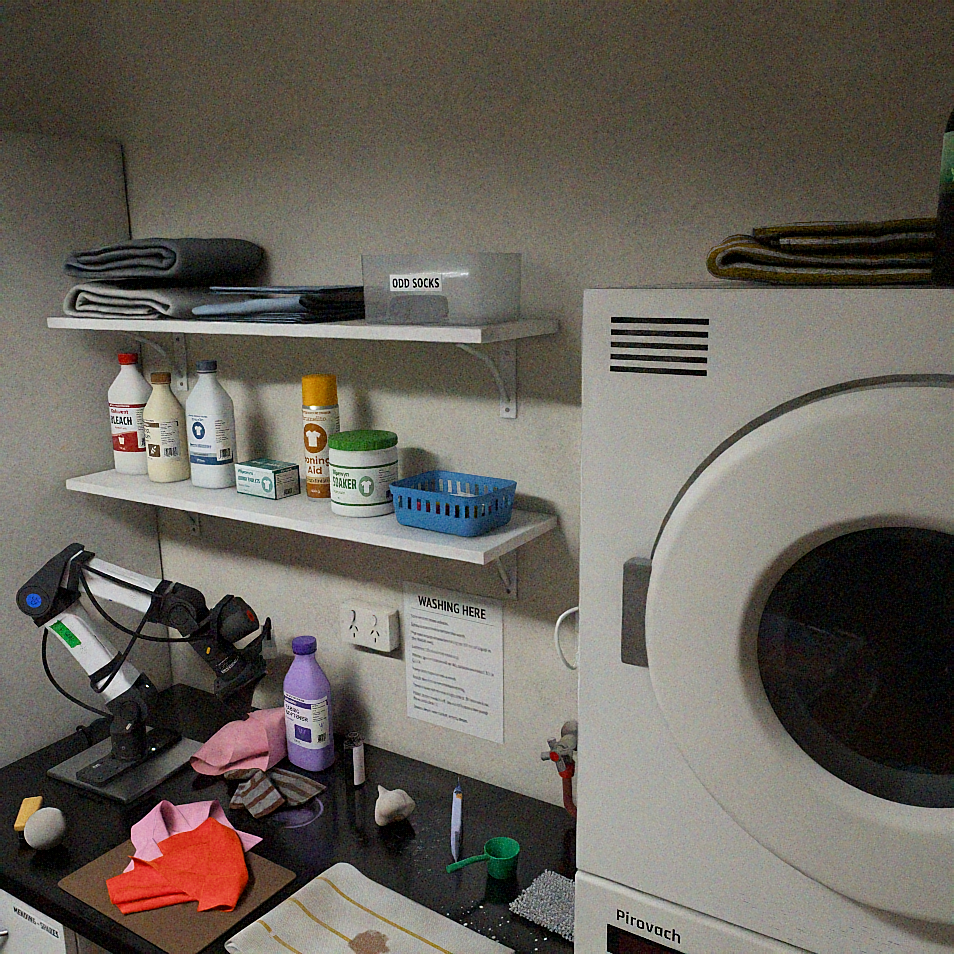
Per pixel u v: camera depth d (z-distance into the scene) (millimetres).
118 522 1931
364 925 1300
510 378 1473
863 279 822
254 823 1553
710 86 1228
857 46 1127
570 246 1379
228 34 1646
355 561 1735
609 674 906
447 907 1343
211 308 1479
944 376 701
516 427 1491
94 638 1672
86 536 1869
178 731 1867
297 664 1692
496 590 1576
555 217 1382
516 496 1517
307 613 1830
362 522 1452
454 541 1345
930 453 678
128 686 1681
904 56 1103
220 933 1292
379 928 1294
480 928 1299
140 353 1932
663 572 812
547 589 1520
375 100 1510
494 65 1386
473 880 1401
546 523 1449
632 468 850
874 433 696
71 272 1652
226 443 1675
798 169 1190
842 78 1143
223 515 1563
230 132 1689
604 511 874
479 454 1539
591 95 1316
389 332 1303
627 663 862
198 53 1692
